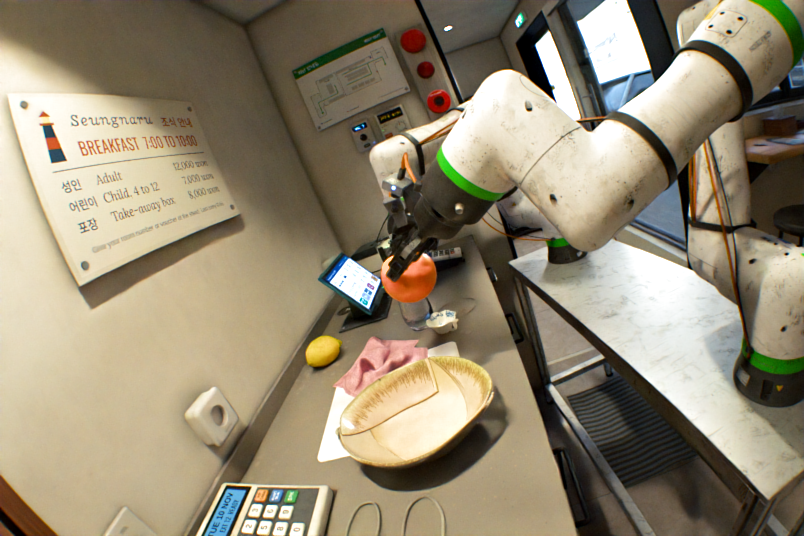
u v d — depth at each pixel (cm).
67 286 38.2
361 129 135.9
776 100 117.6
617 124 30.8
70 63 40.9
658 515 91.7
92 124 45.0
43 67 35.1
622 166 30.1
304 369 92.6
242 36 116.6
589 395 158.2
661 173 29.7
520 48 316.2
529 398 51.7
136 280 51.7
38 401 29.4
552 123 32.5
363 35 121.6
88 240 42.1
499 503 37.4
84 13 42.9
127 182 52.1
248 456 62.3
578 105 247.9
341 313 122.5
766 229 133.7
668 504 93.1
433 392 59.5
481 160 38.3
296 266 112.1
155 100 62.4
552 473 38.1
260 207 100.8
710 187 46.9
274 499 44.8
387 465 41.5
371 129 135.8
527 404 50.8
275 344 87.6
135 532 34.2
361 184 146.3
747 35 21.8
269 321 88.4
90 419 36.1
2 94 28.0
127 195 51.7
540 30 270.7
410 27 116.9
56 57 37.6
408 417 58.1
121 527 32.6
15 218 31.0
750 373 42.4
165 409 49.6
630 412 137.3
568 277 110.2
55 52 37.2
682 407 49.6
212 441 53.7
